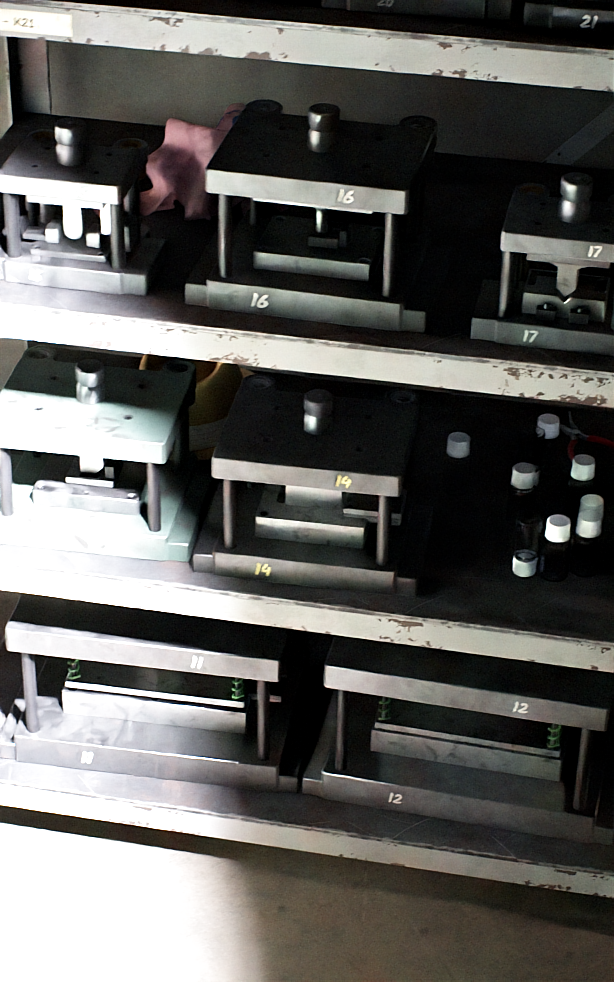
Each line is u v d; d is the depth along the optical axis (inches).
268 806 117.80
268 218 106.30
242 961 114.16
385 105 119.78
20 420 108.10
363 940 115.65
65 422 108.01
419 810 117.18
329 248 101.45
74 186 99.54
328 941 115.54
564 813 114.87
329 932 116.12
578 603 108.04
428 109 119.38
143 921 116.59
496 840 115.77
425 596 108.33
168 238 107.71
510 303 98.15
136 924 116.39
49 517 111.11
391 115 120.04
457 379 98.59
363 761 118.21
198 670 114.66
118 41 92.56
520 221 96.60
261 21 90.69
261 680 114.91
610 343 97.64
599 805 116.59
